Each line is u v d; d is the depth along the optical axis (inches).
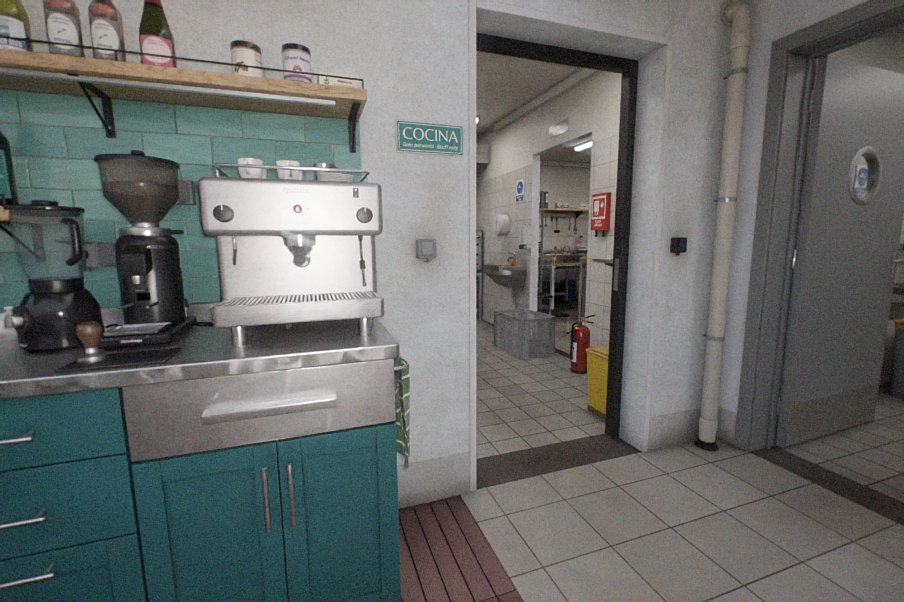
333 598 45.03
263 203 40.51
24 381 32.60
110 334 40.22
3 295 49.32
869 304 94.14
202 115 53.65
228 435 38.96
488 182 219.68
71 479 35.21
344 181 43.39
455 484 73.99
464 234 68.48
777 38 78.69
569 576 56.02
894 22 66.37
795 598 52.34
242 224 40.14
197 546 39.62
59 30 43.67
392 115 62.11
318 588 44.30
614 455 87.27
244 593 41.72
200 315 56.25
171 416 37.14
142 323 44.62
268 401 39.77
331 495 43.43
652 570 56.91
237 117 54.99
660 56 78.67
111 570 37.14
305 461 42.04
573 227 315.43
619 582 54.97
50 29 43.53
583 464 83.88
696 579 55.35
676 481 77.74
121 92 48.33
